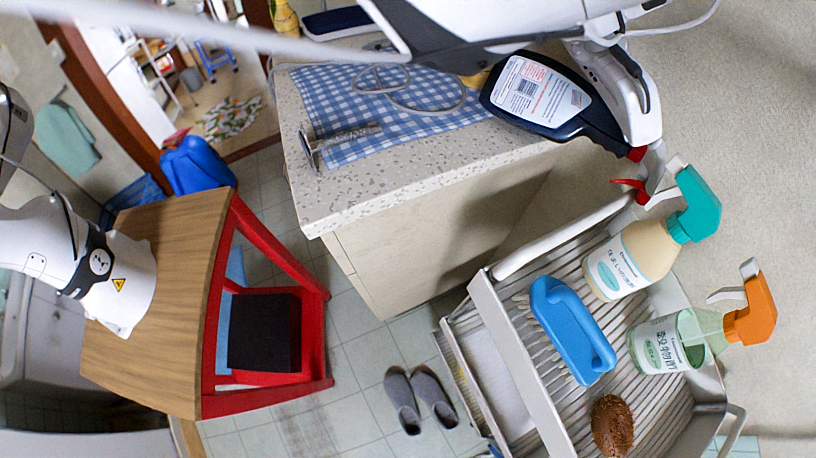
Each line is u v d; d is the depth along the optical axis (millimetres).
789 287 85
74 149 495
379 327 939
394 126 323
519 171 386
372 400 797
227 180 1144
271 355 637
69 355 265
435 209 359
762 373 106
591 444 205
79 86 380
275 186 1265
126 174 892
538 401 207
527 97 293
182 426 557
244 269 1016
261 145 1437
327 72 409
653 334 223
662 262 199
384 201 275
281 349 650
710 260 201
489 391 504
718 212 129
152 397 186
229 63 2283
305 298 833
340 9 566
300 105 352
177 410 188
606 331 281
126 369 193
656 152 225
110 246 198
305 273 727
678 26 96
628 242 234
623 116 171
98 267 167
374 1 100
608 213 245
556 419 179
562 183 439
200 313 264
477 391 455
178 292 271
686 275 242
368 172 281
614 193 336
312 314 807
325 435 713
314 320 797
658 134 160
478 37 108
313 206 256
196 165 928
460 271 780
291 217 1170
